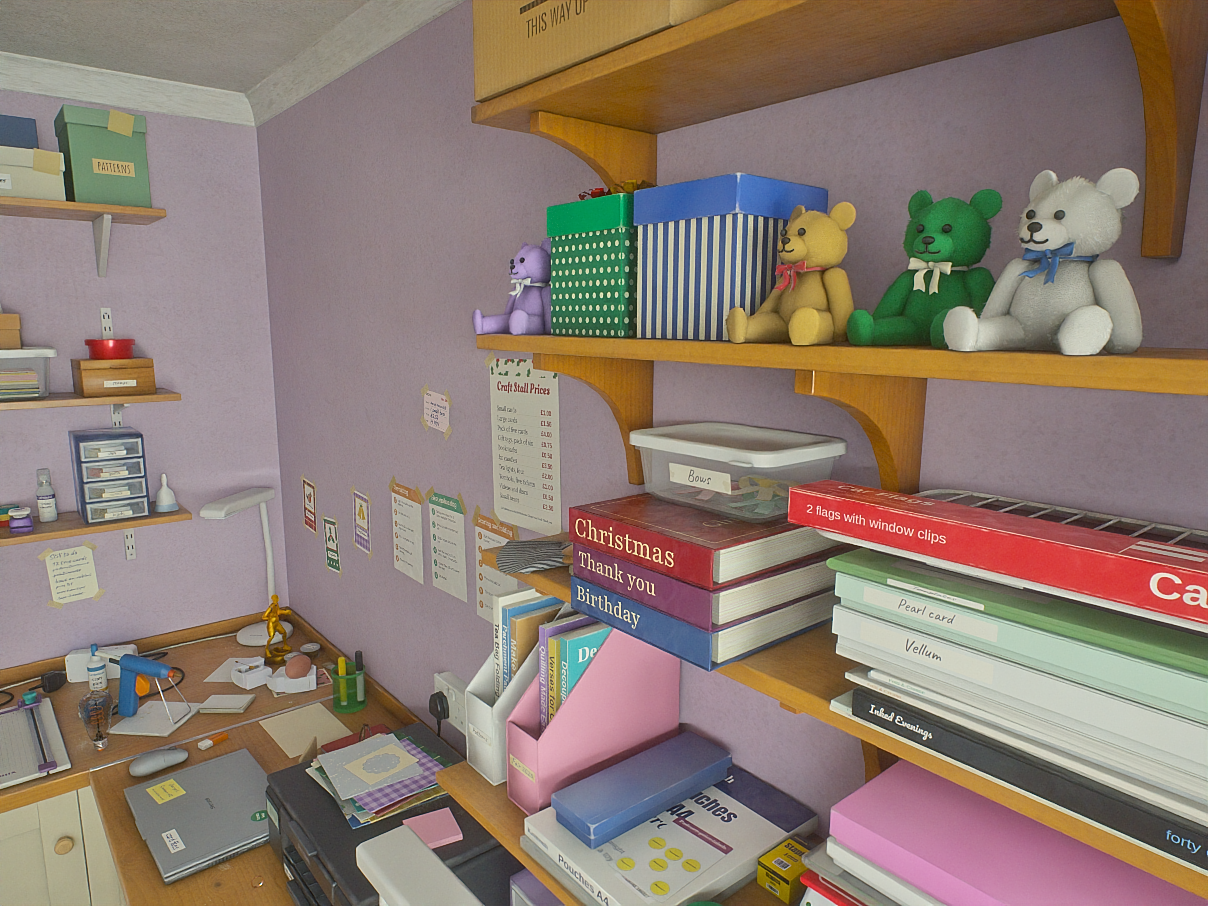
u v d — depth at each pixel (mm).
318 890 1257
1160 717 450
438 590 1685
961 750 544
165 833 1436
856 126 815
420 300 1605
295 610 2488
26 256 1984
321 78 1857
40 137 1969
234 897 1313
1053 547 472
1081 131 657
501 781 1053
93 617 2188
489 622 1528
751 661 729
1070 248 505
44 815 1665
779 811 942
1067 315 481
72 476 2111
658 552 740
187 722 1877
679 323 777
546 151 1226
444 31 1421
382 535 1887
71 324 2063
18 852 1651
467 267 1448
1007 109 700
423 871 910
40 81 1946
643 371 1076
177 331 2222
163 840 1418
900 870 598
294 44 1814
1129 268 641
